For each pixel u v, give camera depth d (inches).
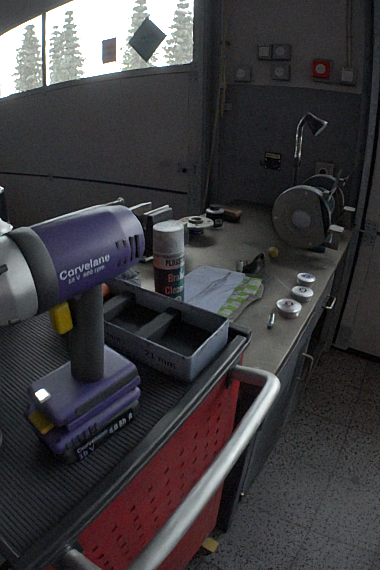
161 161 84.43
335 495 46.08
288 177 71.05
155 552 10.56
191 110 73.75
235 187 79.13
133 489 14.42
